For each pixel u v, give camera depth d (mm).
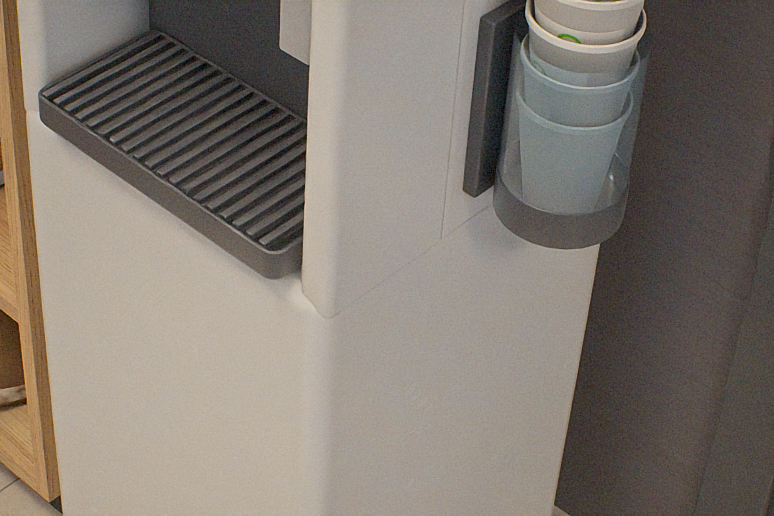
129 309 1362
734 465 1580
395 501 1406
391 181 1172
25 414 1865
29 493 1889
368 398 1291
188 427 1384
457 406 1406
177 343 1336
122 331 1385
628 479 1708
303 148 1260
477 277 1326
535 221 1197
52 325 1462
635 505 1718
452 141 1207
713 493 1616
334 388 1249
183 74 1316
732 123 1416
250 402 1303
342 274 1182
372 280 1215
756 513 1589
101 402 1465
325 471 1300
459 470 1468
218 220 1203
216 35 1314
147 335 1361
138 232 1301
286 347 1237
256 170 1277
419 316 1288
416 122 1160
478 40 1165
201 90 1303
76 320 1429
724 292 1508
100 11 1317
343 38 1057
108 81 1342
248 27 1284
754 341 1494
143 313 1350
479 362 1398
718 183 1456
